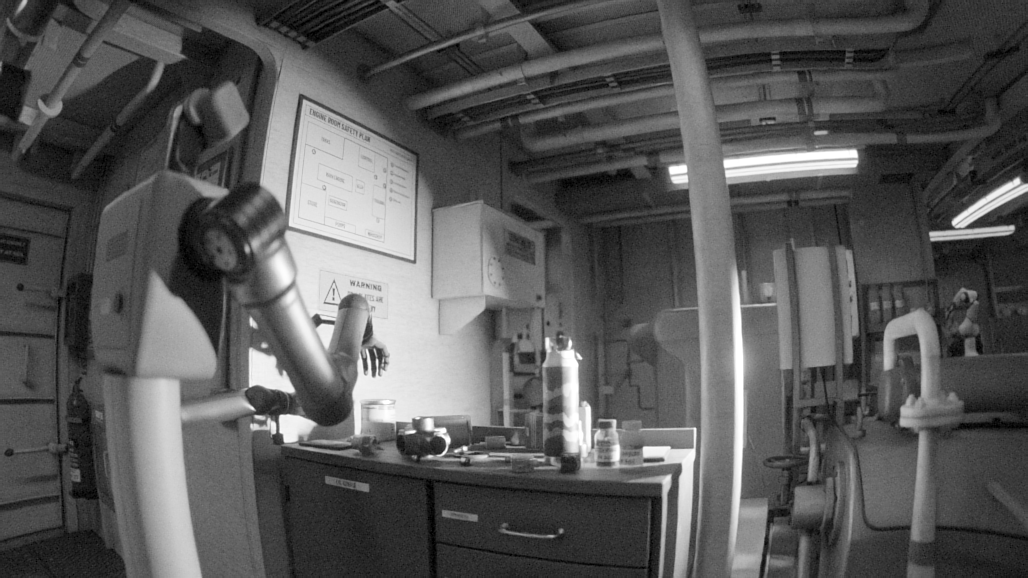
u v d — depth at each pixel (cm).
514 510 102.8
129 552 59.6
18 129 188.4
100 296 68.7
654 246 406.1
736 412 100.4
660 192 308.8
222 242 63.4
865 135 208.2
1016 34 136.2
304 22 142.2
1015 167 244.5
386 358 136.1
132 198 66.3
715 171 106.5
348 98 175.9
